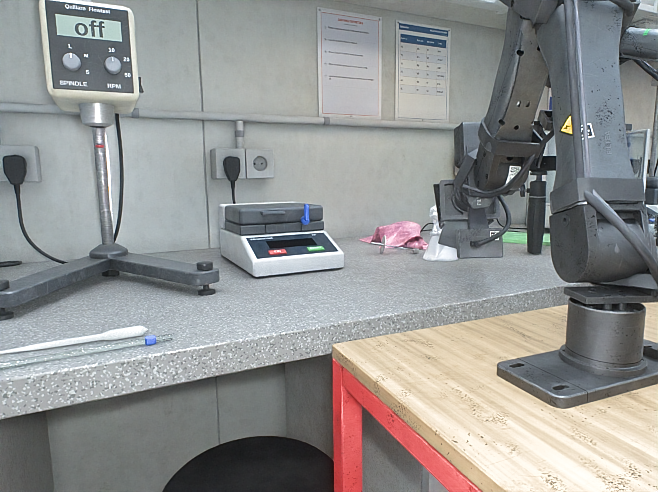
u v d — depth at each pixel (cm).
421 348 49.0
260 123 124.6
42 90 102.2
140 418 120.5
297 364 126.8
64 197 106.6
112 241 88.4
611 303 40.1
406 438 37.5
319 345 58.7
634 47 82.5
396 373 42.9
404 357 46.7
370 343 50.6
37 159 99.5
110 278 87.3
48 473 107.1
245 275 88.5
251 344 54.6
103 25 63.1
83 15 62.0
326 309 65.6
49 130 103.7
